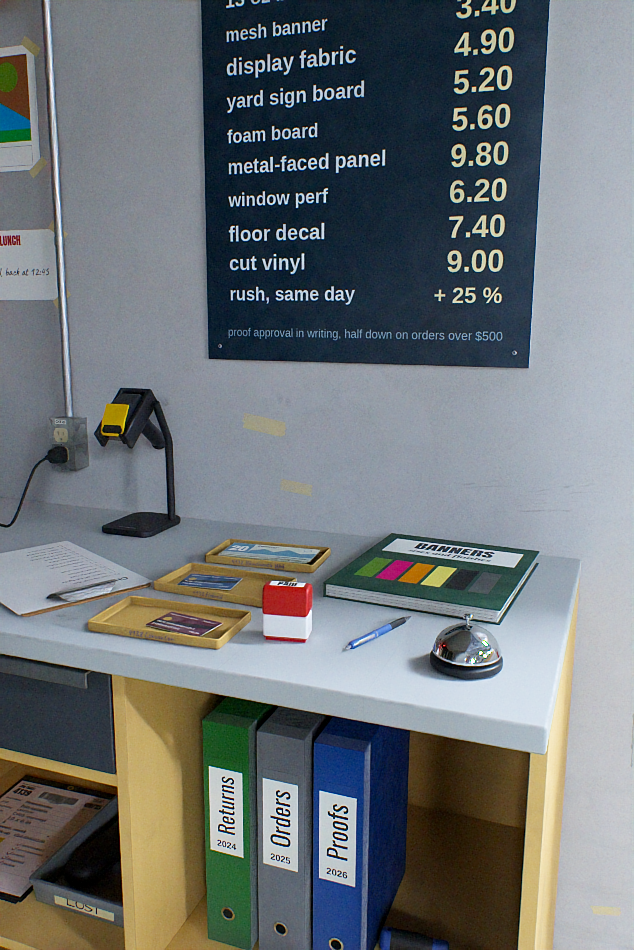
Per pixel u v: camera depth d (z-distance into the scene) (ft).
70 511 5.566
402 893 4.374
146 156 5.054
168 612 3.696
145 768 3.686
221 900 3.974
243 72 4.718
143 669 3.254
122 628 3.442
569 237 4.287
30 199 5.408
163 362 5.282
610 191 4.178
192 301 5.128
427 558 4.312
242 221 4.890
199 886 4.295
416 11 4.326
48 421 5.497
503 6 4.175
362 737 3.667
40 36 5.158
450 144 4.390
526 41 4.167
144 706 3.638
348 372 4.853
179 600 3.877
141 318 5.279
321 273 4.777
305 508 5.119
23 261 5.512
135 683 3.553
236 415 5.168
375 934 3.990
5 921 4.158
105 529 5.008
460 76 4.309
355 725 3.772
